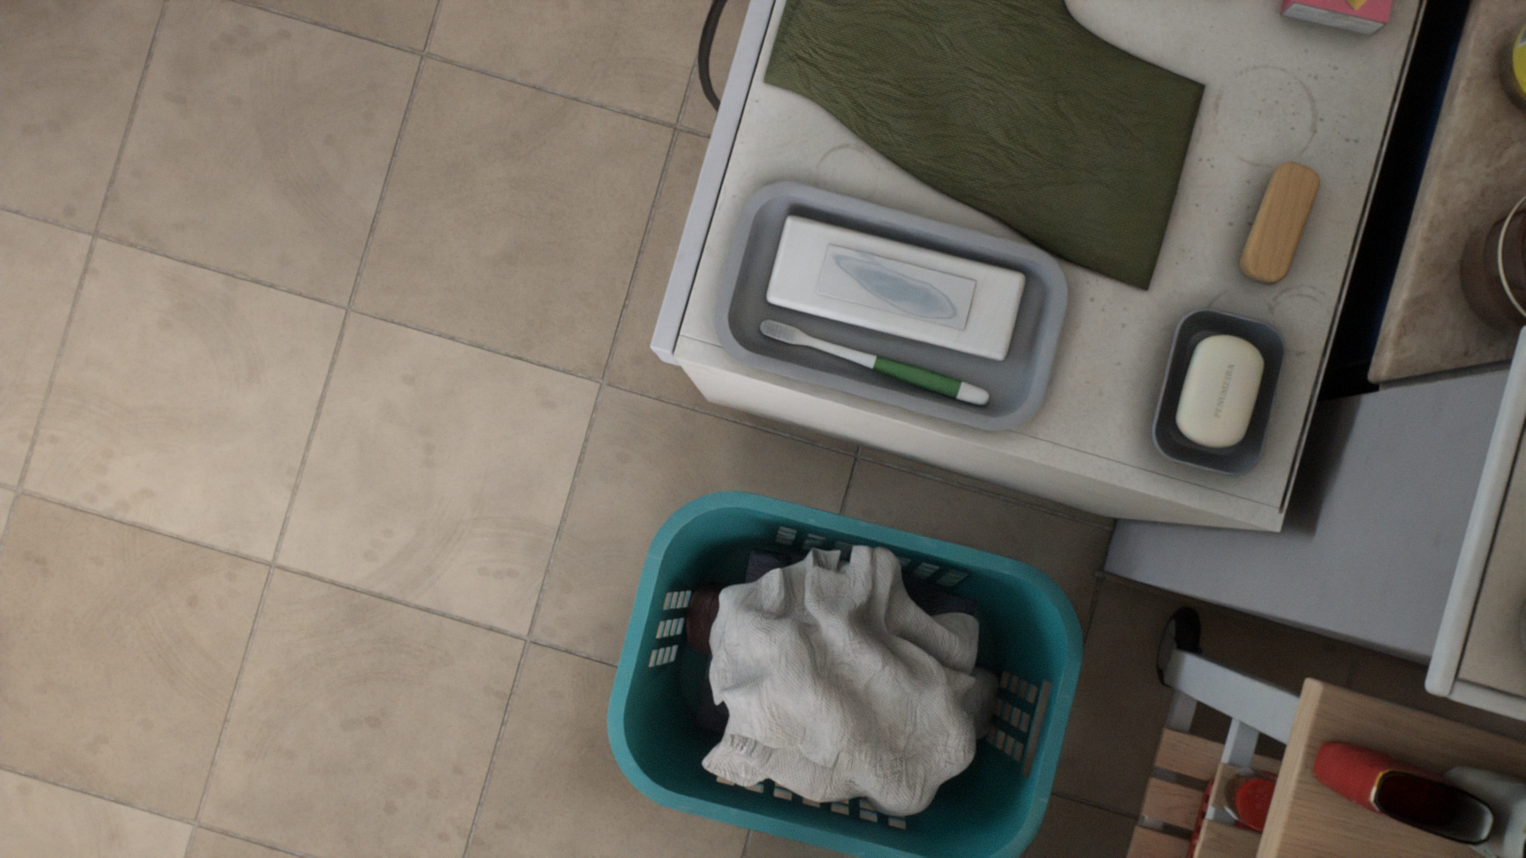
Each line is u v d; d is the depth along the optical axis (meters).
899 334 1.490
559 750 2.356
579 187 2.384
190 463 2.370
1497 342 1.454
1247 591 1.658
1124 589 2.364
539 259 2.380
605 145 2.386
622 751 2.097
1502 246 1.353
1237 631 2.362
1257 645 2.362
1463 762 1.481
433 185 2.384
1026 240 1.507
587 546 2.366
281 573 2.364
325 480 2.369
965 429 1.501
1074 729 2.357
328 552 2.365
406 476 2.369
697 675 2.356
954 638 2.088
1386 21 1.474
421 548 2.366
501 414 2.372
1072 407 1.502
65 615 2.362
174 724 2.357
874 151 1.510
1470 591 1.137
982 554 2.106
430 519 2.367
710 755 2.073
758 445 2.371
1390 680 2.360
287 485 2.369
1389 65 1.513
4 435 2.371
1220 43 1.514
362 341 2.376
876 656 2.024
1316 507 1.522
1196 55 1.513
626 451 2.371
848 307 1.487
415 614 2.362
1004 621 2.297
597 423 2.372
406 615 2.362
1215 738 2.357
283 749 2.356
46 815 2.352
